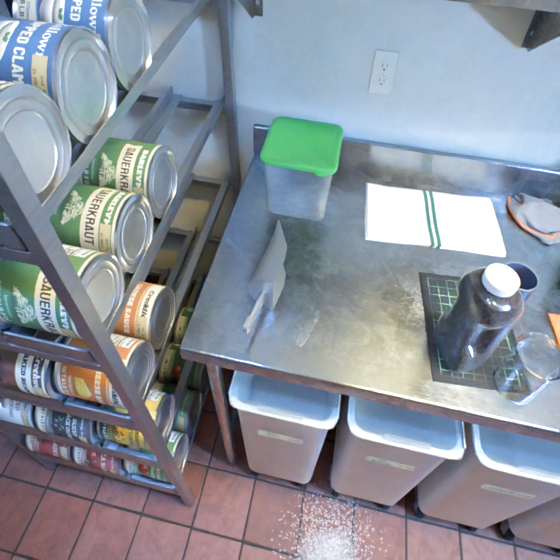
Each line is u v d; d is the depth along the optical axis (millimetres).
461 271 1086
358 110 1242
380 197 1255
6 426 1257
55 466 1605
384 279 1061
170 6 1144
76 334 703
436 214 1217
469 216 1215
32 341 742
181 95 1302
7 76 556
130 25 709
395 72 1139
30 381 913
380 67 1134
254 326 959
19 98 495
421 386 878
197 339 933
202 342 928
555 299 1037
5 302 692
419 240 1142
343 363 906
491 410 849
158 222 971
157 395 1180
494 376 875
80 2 645
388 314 992
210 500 1553
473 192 1295
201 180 1513
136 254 863
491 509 1243
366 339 947
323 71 1182
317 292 1028
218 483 1591
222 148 1447
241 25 1140
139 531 1484
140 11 732
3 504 1524
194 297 1902
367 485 1337
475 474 1070
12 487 1560
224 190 1475
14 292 684
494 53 1057
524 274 972
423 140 1267
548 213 1186
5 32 559
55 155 573
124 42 699
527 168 1217
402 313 996
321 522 1520
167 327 1108
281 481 1603
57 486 1567
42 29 561
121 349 924
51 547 1445
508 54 1052
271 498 1564
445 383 884
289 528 1504
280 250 978
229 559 1440
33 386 918
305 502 1560
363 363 908
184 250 1687
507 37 1026
